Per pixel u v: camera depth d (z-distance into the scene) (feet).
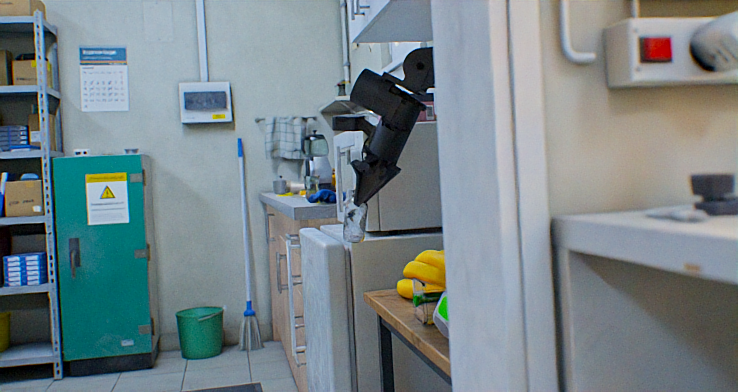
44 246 13.039
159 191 13.928
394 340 5.482
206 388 11.324
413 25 7.764
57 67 13.573
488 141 2.033
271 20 14.376
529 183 1.990
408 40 8.647
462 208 2.288
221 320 13.460
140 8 13.878
